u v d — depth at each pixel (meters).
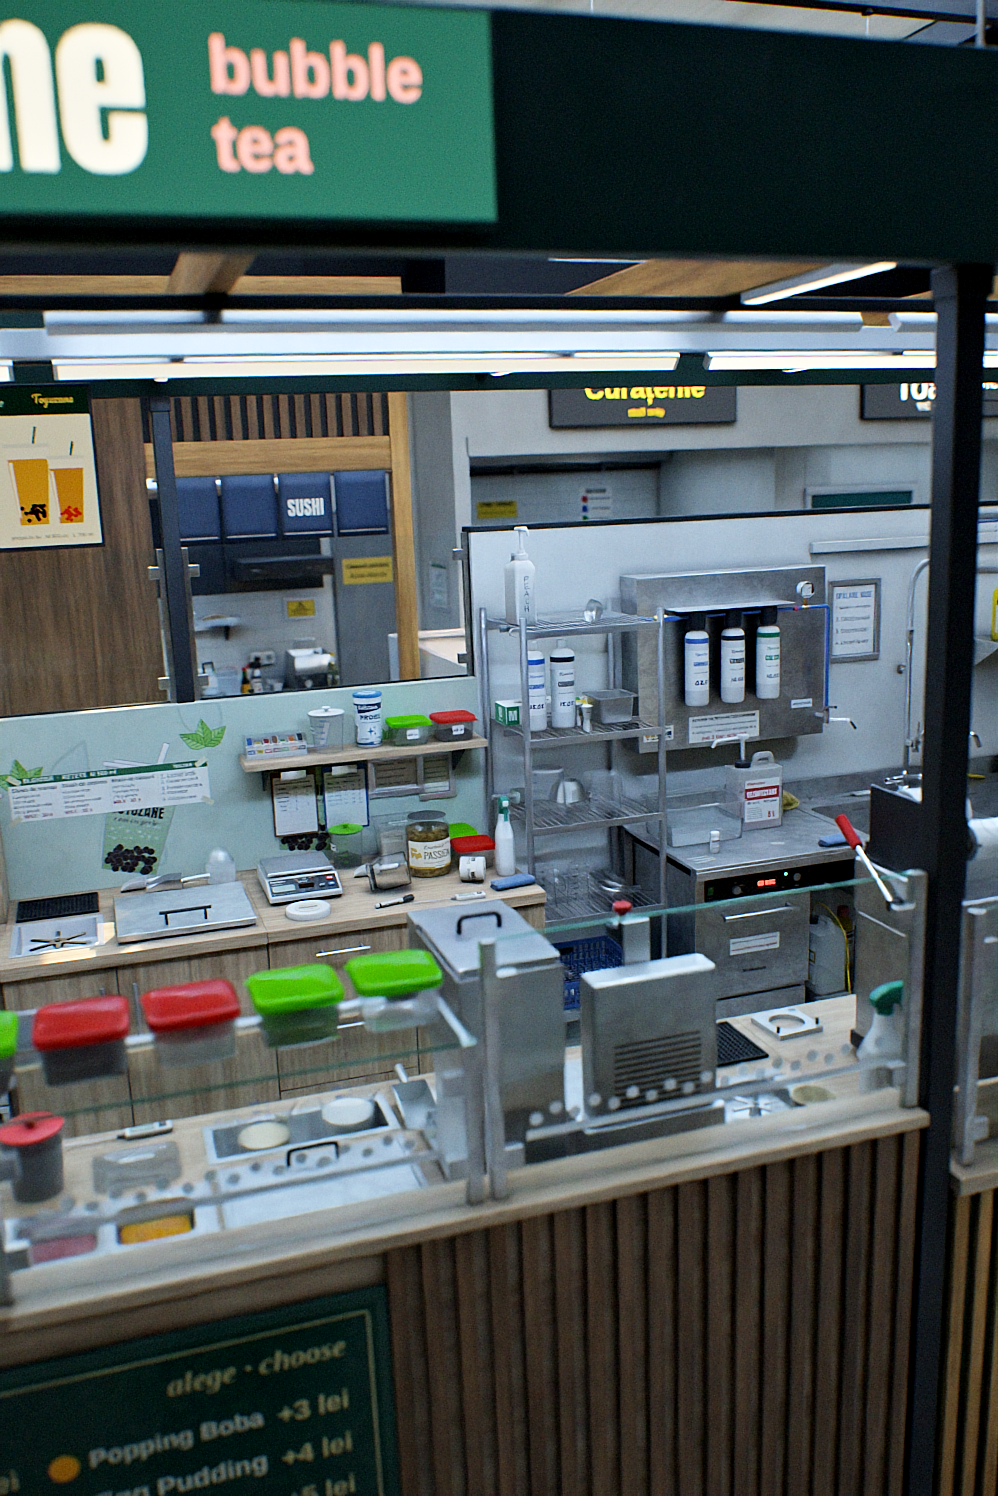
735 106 1.808
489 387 4.462
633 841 4.878
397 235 1.696
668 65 1.766
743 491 9.626
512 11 1.686
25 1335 1.863
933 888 2.242
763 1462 2.346
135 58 1.509
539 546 4.583
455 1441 2.140
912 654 5.178
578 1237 2.137
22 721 4.139
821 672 4.883
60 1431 1.893
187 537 5.810
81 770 4.229
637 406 8.026
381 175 1.625
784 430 8.439
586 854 4.885
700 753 4.956
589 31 1.723
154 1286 1.892
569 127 1.740
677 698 4.709
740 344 3.322
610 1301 2.184
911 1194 2.330
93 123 1.509
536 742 4.221
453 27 1.617
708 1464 2.304
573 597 4.662
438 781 4.634
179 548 4.209
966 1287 2.460
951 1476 2.532
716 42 1.781
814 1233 2.298
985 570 5.200
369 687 4.484
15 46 1.467
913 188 1.922
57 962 3.661
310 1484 2.048
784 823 4.783
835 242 1.898
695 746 4.773
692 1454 2.288
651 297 2.668
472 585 4.540
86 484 4.051
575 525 4.606
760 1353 2.307
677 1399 2.260
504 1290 2.090
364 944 3.966
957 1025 2.541
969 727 2.186
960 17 5.763
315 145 1.593
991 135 1.946
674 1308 2.231
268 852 4.486
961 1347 2.488
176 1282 1.901
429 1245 2.028
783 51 1.815
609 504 10.906
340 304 2.472
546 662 4.679
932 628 2.170
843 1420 2.389
